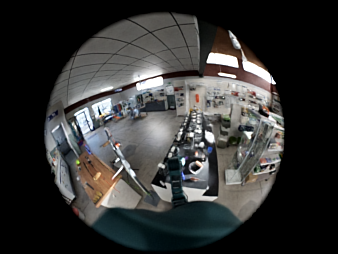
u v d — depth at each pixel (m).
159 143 2.882
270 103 2.106
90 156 1.197
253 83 2.657
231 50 1.815
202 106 4.258
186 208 0.068
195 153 0.882
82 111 4.369
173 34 0.842
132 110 5.615
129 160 2.286
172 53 1.983
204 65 2.491
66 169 1.306
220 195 0.999
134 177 0.791
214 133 2.889
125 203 0.864
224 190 1.054
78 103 3.767
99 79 2.501
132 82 6.663
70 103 2.705
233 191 0.932
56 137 1.919
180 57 2.379
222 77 3.965
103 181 0.736
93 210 0.692
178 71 5.065
